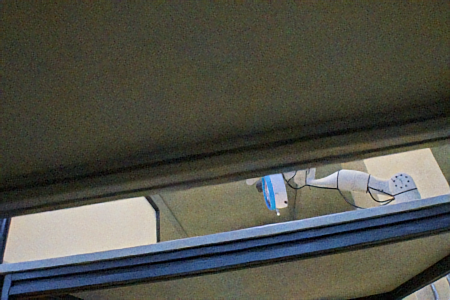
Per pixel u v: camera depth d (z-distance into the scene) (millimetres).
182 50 287
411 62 333
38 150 374
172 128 374
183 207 6381
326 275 1071
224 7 258
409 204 654
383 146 389
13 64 273
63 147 376
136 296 981
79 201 405
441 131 378
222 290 1052
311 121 396
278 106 366
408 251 957
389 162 2326
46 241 907
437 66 343
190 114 358
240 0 254
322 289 1291
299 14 271
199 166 385
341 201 7153
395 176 1310
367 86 356
